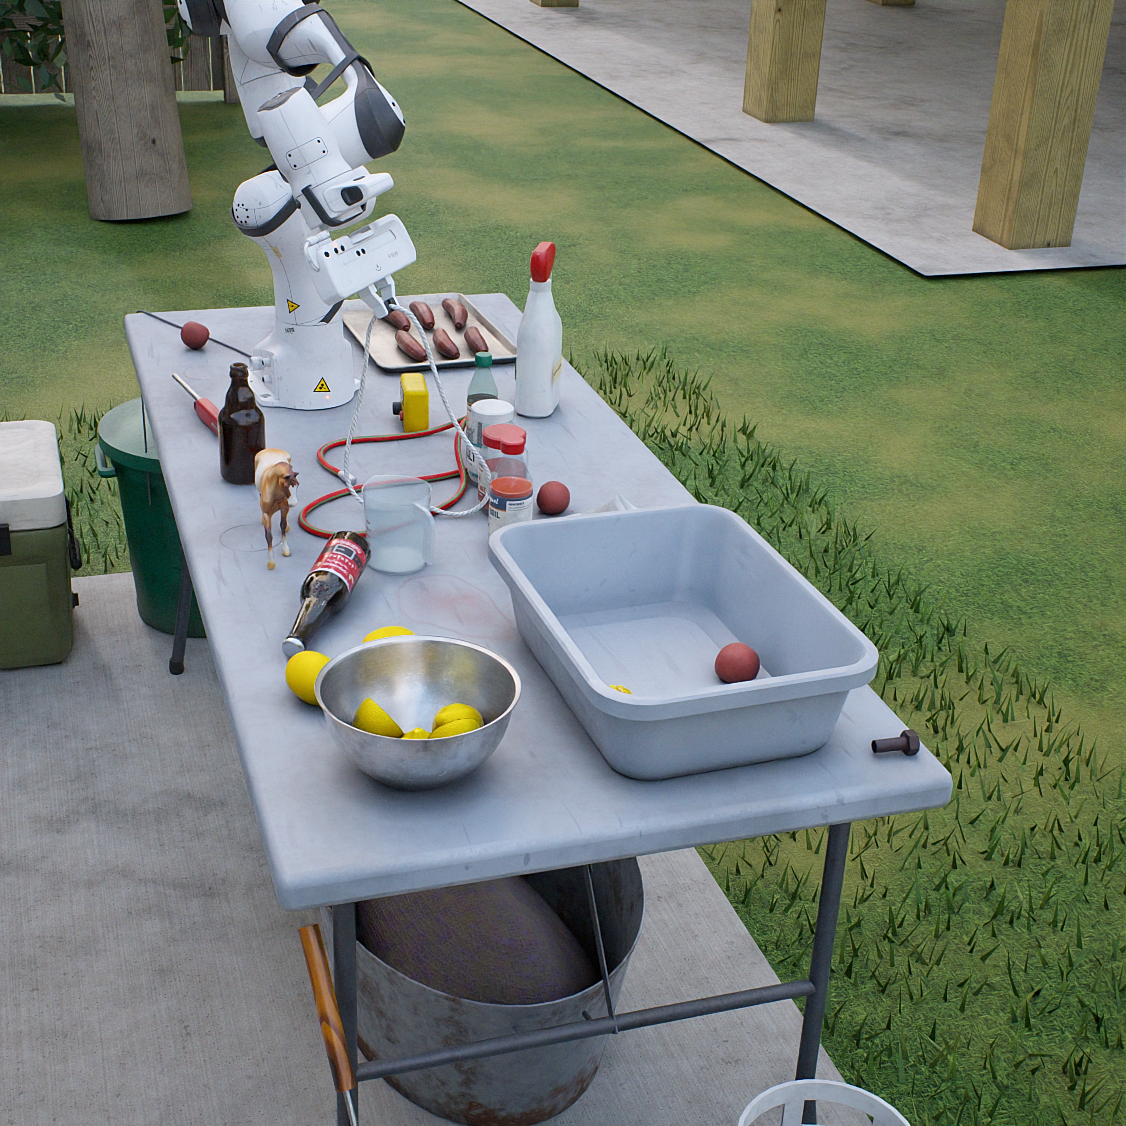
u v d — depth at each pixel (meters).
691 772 1.852
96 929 2.724
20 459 3.424
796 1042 2.555
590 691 1.780
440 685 1.912
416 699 1.911
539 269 2.704
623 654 2.089
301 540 2.354
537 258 2.699
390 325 3.205
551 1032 1.994
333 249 2.239
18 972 2.624
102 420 3.528
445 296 3.345
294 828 1.742
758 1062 2.513
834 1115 2.422
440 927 2.445
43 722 3.273
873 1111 1.829
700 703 1.767
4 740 3.211
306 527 2.375
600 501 2.515
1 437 3.523
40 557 3.331
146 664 3.489
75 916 2.752
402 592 2.225
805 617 1.990
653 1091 2.450
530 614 1.945
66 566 3.390
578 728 1.940
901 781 1.871
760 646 2.085
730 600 2.160
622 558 2.179
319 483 2.532
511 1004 2.344
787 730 1.861
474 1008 2.211
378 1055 2.421
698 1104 2.431
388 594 2.219
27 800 3.038
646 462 2.657
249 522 2.399
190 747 3.215
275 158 2.260
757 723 1.838
